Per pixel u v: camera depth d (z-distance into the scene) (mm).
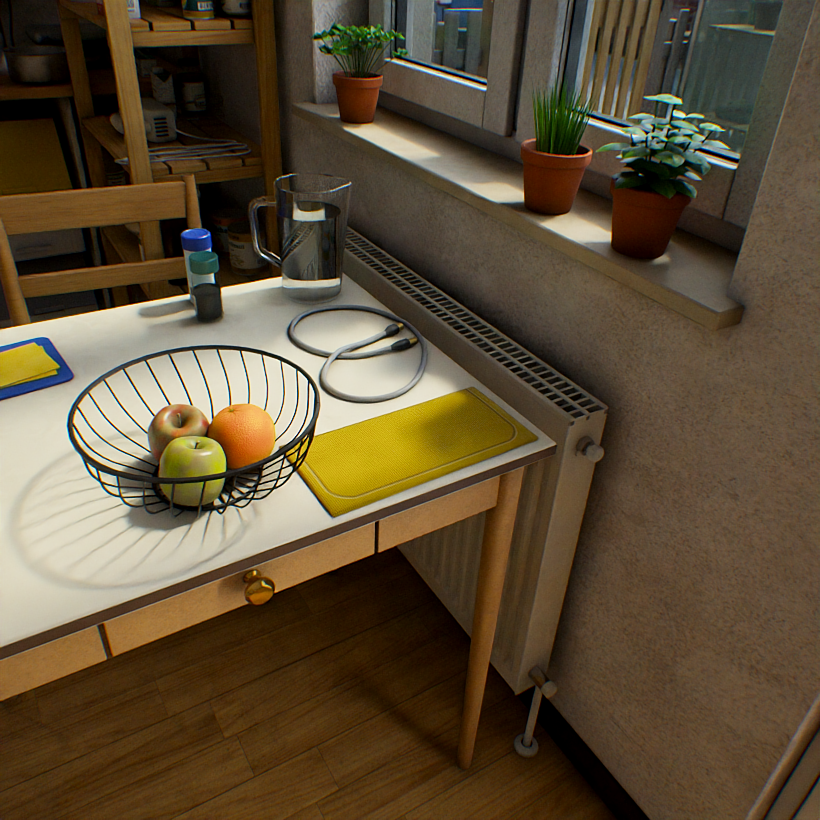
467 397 995
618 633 1157
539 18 1109
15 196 1376
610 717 1235
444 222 1282
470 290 1267
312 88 1590
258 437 805
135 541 744
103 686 1444
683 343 898
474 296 1261
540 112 1005
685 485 955
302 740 1369
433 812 1267
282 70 1700
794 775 991
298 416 945
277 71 1726
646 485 1017
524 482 1114
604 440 1069
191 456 749
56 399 953
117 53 1492
